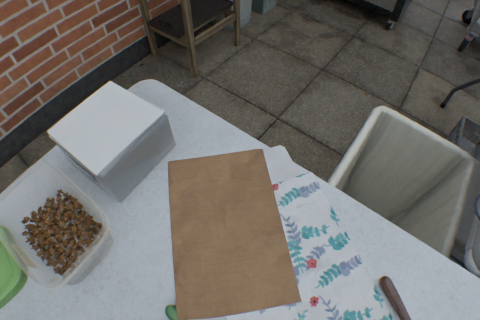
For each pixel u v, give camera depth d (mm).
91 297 319
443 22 2121
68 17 1212
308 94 1565
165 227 373
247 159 432
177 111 489
